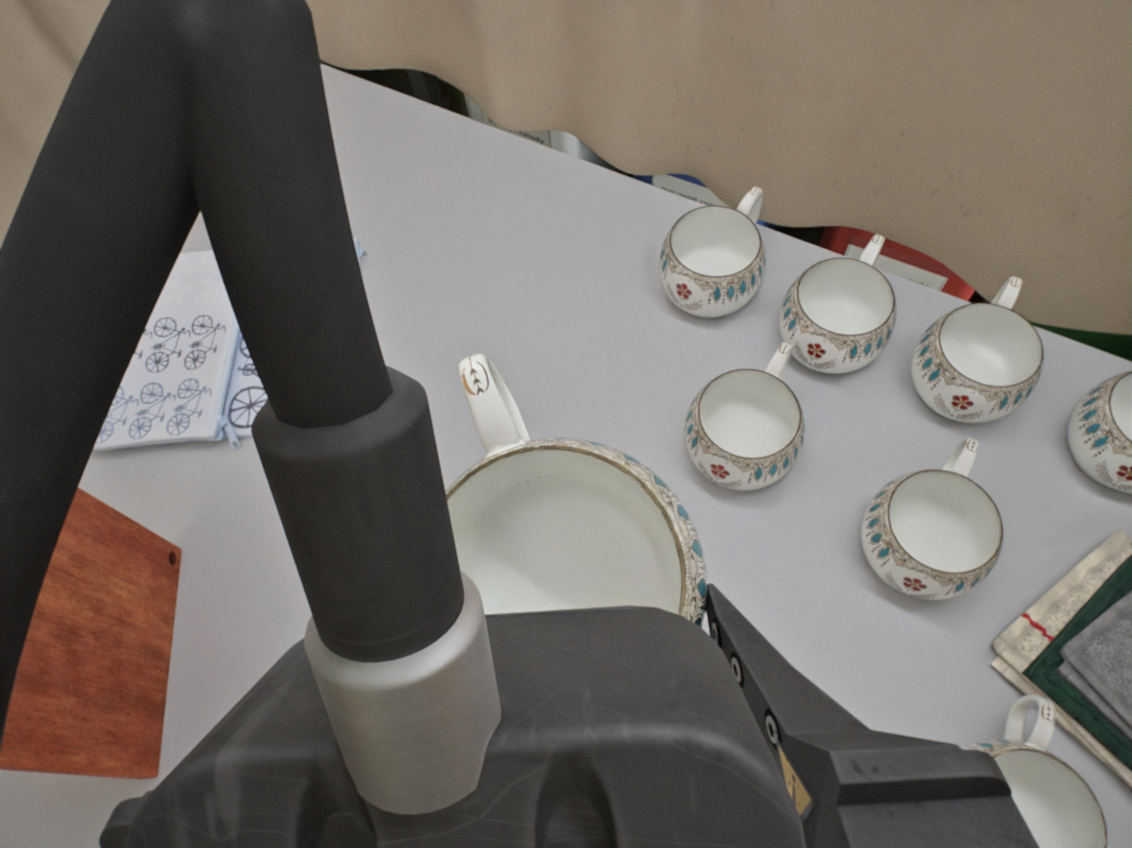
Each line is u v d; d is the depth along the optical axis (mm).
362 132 735
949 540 523
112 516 485
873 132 562
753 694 170
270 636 531
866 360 561
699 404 523
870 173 596
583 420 588
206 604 544
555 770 52
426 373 614
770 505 549
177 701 516
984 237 579
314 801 53
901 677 494
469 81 723
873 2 475
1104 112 455
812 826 145
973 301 1112
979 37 473
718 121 610
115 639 471
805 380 591
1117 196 485
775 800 51
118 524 490
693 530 206
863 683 494
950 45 487
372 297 650
